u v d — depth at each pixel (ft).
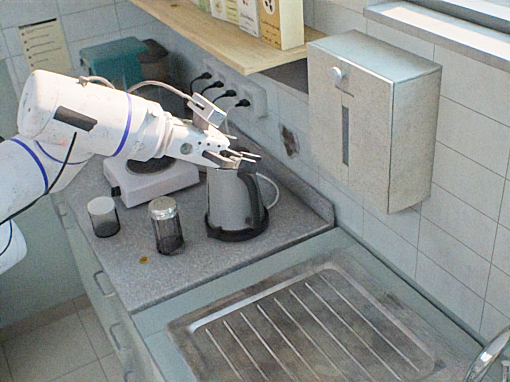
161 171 6.077
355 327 4.480
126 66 7.003
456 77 3.675
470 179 3.864
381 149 3.898
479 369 2.805
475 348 4.213
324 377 4.131
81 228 5.803
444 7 3.914
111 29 7.426
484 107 3.558
